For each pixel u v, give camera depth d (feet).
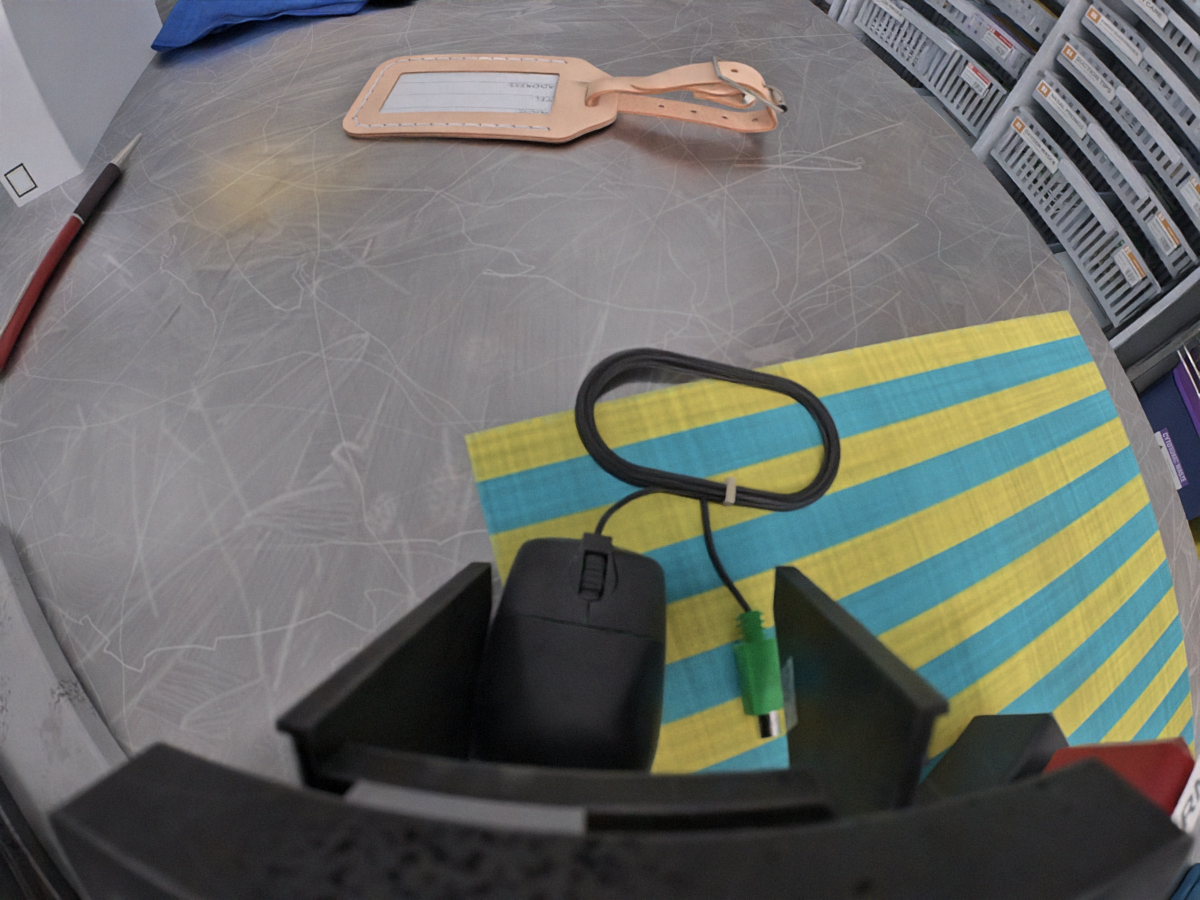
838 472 0.499
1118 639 0.472
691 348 0.537
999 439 0.538
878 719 0.206
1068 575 0.492
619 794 0.165
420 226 0.556
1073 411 0.573
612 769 0.327
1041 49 2.782
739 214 0.609
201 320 0.493
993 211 0.706
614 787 0.169
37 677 0.304
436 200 0.571
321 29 0.701
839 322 0.572
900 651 0.447
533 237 0.564
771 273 0.583
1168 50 2.117
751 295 0.569
